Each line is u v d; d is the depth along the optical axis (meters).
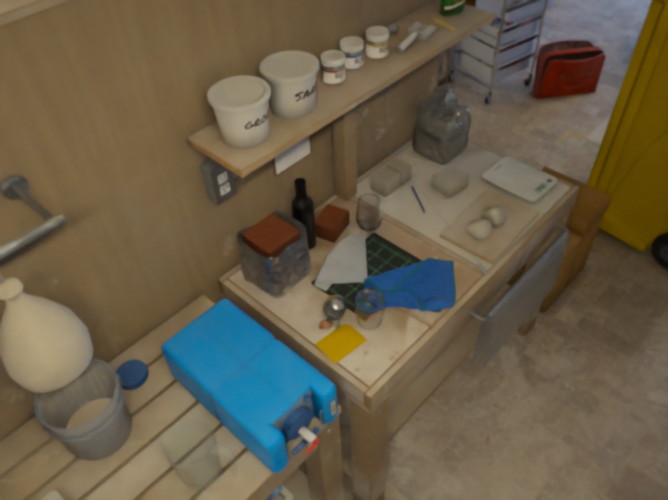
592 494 2.156
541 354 2.585
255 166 1.458
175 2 1.339
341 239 1.996
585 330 2.664
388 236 1.996
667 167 2.663
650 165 2.719
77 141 1.322
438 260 1.902
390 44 1.851
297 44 1.681
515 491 2.175
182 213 1.660
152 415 1.585
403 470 2.249
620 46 4.466
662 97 2.505
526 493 2.169
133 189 1.497
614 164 2.818
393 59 1.783
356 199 2.140
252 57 1.581
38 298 1.227
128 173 1.463
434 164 2.260
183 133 1.530
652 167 2.717
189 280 1.812
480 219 1.922
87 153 1.354
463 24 1.925
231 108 1.399
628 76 2.554
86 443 1.428
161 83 1.412
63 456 1.514
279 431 1.379
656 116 2.565
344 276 1.871
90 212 1.434
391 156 2.310
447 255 1.922
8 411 1.534
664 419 2.348
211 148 1.502
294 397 1.434
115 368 1.695
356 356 1.664
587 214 2.746
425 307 1.754
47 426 1.364
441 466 2.253
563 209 2.109
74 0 1.175
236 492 1.429
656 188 2.754
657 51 2.412
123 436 1.512
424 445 2.315
